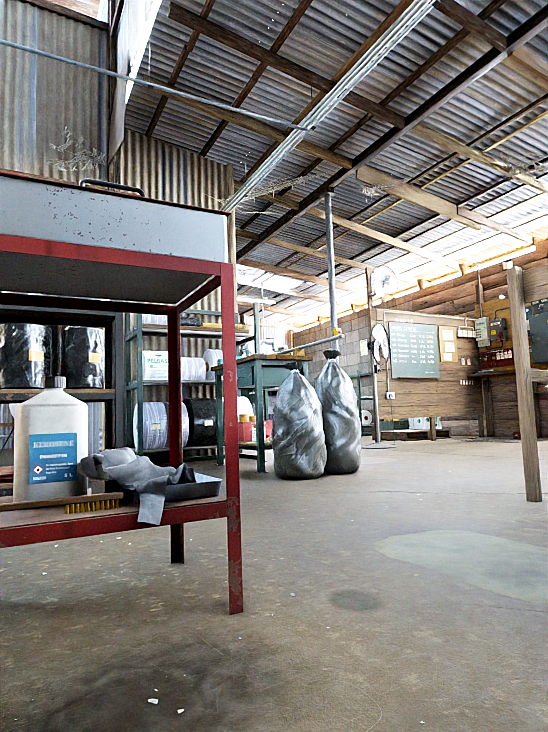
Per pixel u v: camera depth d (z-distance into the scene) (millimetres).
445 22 3483
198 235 1023
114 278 1121
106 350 2724
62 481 992
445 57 3775
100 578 1218
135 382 4183
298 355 3660
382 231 6832
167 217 995
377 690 679
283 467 2966
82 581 1200
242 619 937
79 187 915
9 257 958
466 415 6870
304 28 3601
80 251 898
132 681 727
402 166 5263
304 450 2957
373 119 4528
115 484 983
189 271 995
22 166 4296
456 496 2203
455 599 997
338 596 1038
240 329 4716
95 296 1273
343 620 915
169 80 4162
